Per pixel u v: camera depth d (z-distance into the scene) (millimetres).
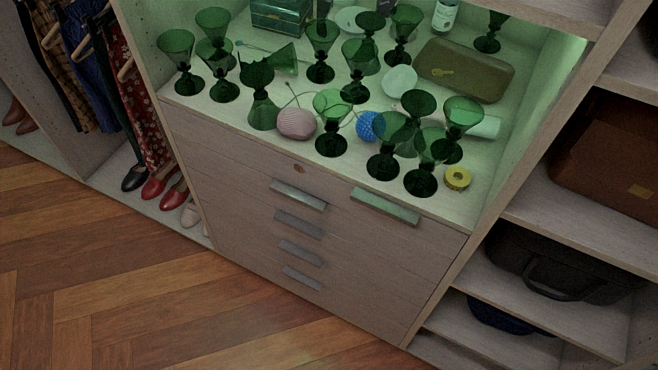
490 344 1232
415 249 954
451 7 1048
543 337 1248
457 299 1303
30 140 1948
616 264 695
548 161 791
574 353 1145
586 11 459
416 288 1097
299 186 987
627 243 702
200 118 968
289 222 1112
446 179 853
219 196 1253
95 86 1420
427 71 1042
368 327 1503
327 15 1041
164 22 918
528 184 761
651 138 608
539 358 1215
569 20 455
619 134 623
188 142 1086
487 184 868
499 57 1085
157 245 1772
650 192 659
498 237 949
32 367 1502
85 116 1536
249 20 1136
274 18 1070
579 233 710
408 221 838
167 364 1521
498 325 1217
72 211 1847
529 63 1076
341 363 1541
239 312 1630
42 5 1260
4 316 1595
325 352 1560
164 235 1798
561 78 578
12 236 1774
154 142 1540
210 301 1650
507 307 965
